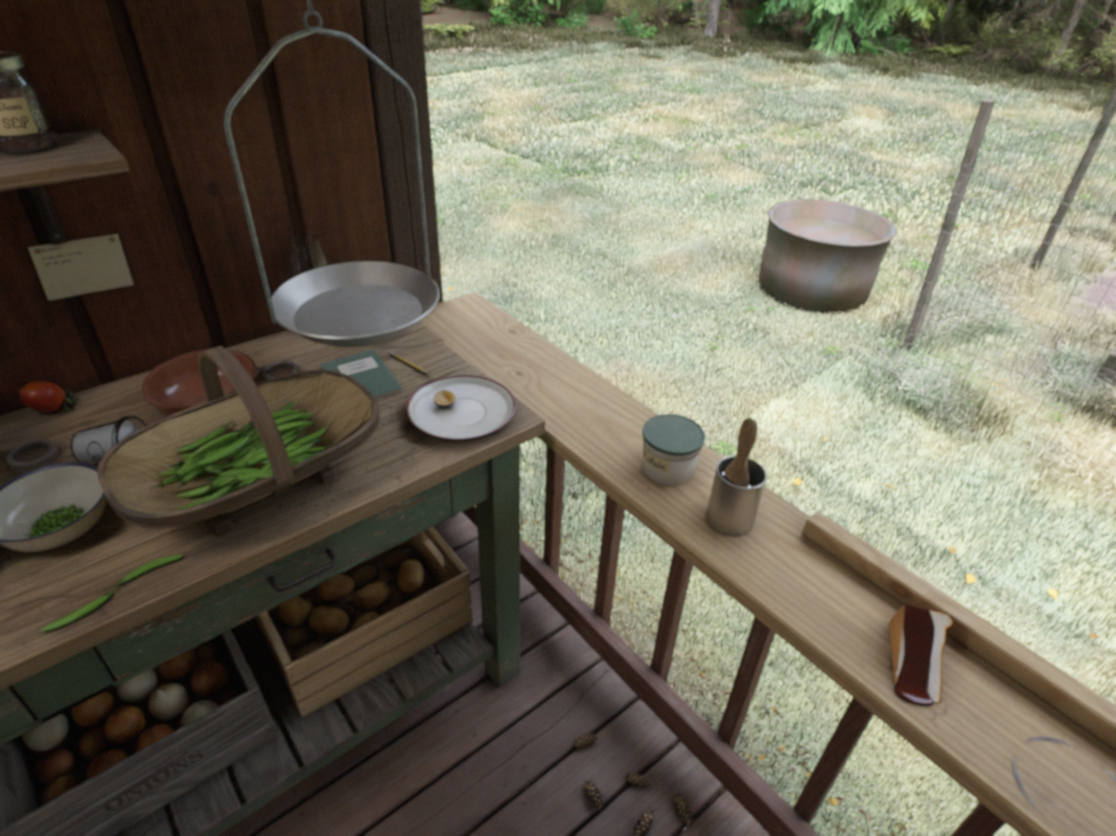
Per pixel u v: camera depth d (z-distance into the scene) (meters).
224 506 0.973
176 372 1.341
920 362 4.472
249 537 1.064
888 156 9.135
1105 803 0.839
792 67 14.071
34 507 1.081
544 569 1.908
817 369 4.688
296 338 1.545
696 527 1.193
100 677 1.018
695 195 7.425
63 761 1.367
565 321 5.204
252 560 1.042
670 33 16.354
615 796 1.612
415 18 1.430
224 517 1.065
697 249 6.195
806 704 2.756
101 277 1.292
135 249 1.311
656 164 8.210
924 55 15.224
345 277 1.356
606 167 7.939
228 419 1.168
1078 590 3.267
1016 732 0.909
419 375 1.440
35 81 1.103
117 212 1.262
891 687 0.957
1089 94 12.447
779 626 1.048
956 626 1.012
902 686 0.948
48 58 1.099
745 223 6.804
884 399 4.452
